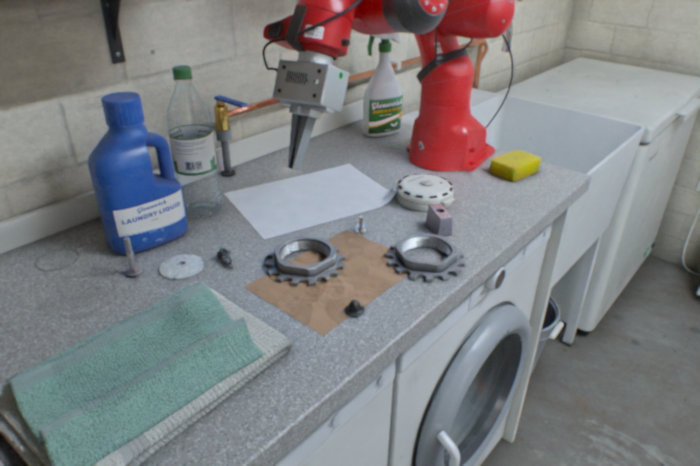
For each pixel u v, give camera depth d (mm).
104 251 917
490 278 1060
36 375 598
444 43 1140
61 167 950
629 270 2254
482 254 922
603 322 2176
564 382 1893
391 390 920
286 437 608
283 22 798
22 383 589
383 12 776
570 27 2457
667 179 2208
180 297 719
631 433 1706
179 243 942
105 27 925
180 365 629
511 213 1050
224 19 1097
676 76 2184
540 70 2381
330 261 861
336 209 1054
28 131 889
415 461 1163
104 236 960
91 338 688
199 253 915
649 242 2423
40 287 828
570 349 2038
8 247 912
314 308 790
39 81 875
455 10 1046
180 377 626
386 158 1278
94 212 1009
